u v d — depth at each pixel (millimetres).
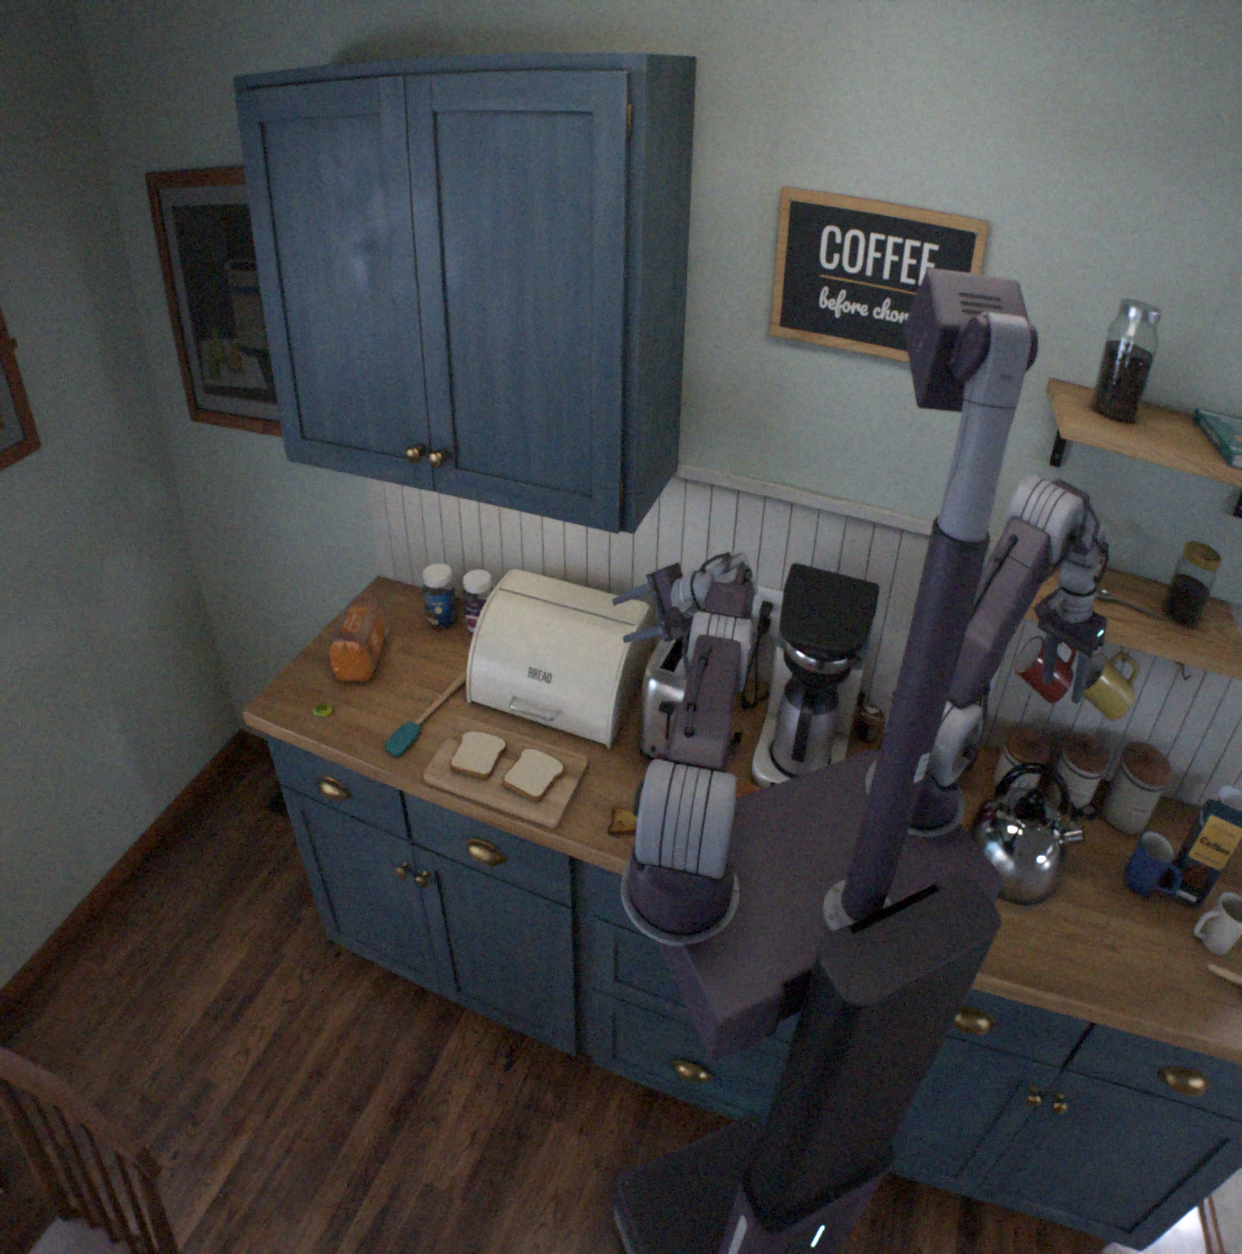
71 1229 1338
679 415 1712
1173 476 1358
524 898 1788
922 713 721
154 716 2596
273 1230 1761
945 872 956
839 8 1218
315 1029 2205
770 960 868
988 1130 1604
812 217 1402
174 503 2515
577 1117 2050
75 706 2256
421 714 1862
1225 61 1034
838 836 1004
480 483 1614
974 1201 1836
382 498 2156
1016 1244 1744
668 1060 1920
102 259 2029
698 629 1080
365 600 1999
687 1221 1625
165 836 2718
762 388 1623
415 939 2090
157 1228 1167
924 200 1324
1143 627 1334
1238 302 1176
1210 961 1329
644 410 1470
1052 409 1312
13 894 2111
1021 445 1462
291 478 2272
